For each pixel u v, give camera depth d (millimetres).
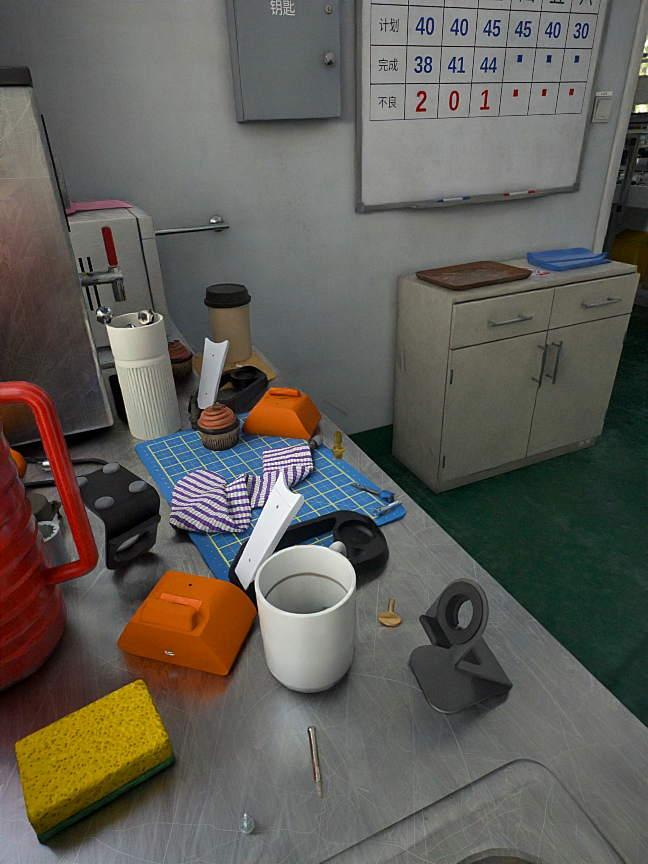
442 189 1972
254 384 972
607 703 441
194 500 682
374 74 1709
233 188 1698
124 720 411
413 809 378
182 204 1660
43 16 1350
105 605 553
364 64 1684
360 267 1988
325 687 454
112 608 549
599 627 1569
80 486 571
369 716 439
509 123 1966
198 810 382
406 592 554
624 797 380
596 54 1986
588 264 2082
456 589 442
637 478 2209
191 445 825
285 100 1568
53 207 707
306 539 623
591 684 456
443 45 1755
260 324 1928
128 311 1189
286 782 396
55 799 363
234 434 805
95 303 1155
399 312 2110
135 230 1125
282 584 487
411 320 2045
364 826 370
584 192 2248
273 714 443
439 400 1993
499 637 501
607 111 2108
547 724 428
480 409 2033
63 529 663
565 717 432
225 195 1698
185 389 1015
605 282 2009
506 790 384
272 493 545
